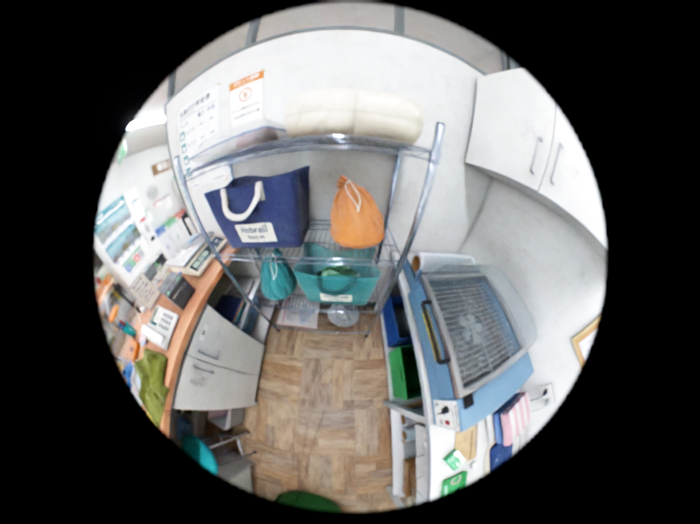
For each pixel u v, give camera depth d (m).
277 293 0.772
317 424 0.582
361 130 0.271
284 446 0.367
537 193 0.174
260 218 0.442
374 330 1.266
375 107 0.214
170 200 1.351
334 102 0.206
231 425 0.304
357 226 0.511
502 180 0.415
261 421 0.496
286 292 0.808
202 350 0.353
